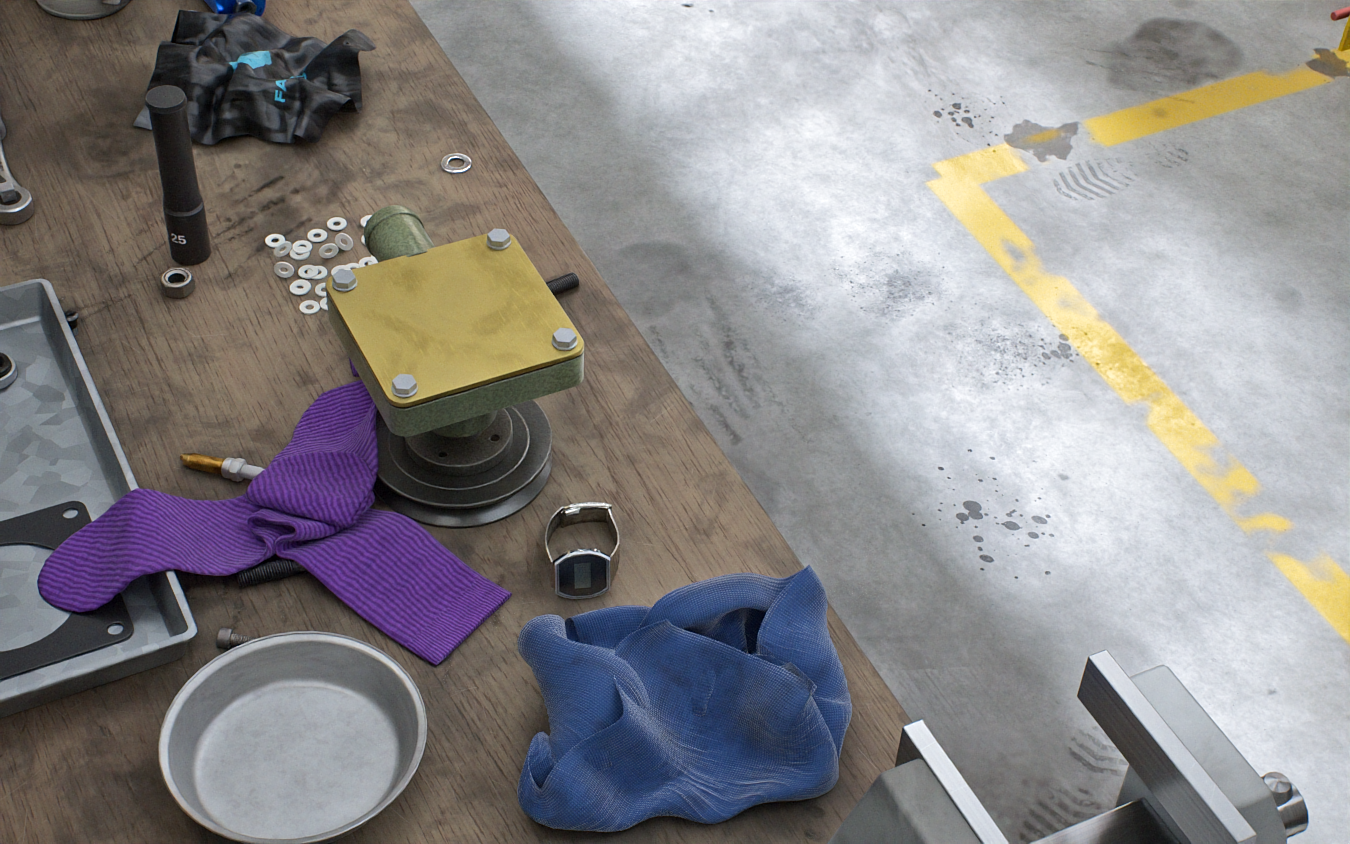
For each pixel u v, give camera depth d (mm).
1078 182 3117
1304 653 2480
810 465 2667
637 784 1196
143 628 1280
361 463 1355
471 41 3311
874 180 3100
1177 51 3373
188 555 1294
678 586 1327
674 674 1235
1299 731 2397
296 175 1611
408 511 1357
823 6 3427
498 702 1255
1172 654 2469
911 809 1011
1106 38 3392
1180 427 2747
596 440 1418
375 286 1318
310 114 1618
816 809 1209
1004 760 2347
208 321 1487
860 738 1247
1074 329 2878
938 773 1024
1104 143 3189
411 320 1296
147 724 1233
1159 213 3071
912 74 3299
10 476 1367
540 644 1214
